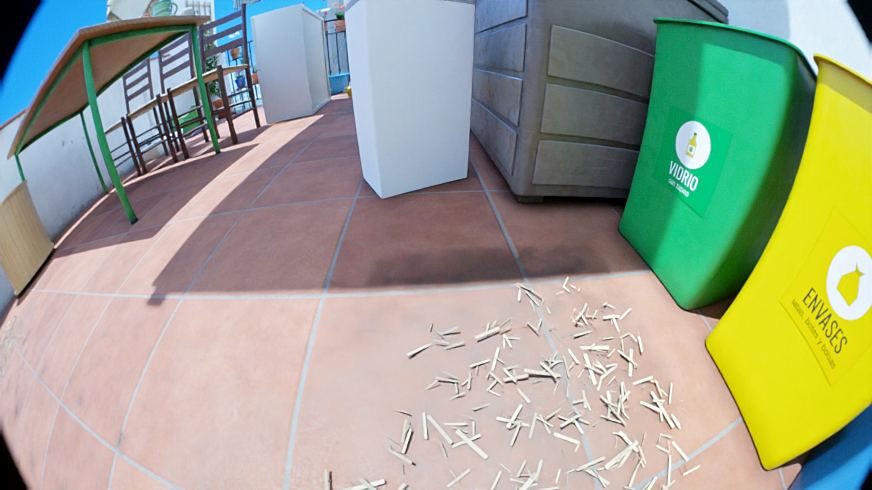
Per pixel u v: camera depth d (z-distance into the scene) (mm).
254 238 491
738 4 205
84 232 589
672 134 319
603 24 326
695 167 287
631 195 454
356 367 295
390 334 332
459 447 228
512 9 393
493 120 635
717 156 241
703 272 295
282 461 201
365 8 346
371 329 337
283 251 457
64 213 676
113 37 256
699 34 195
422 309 363
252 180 737
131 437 155
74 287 326
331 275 411
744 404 188
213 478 165
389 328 339
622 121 441
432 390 276
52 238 563
